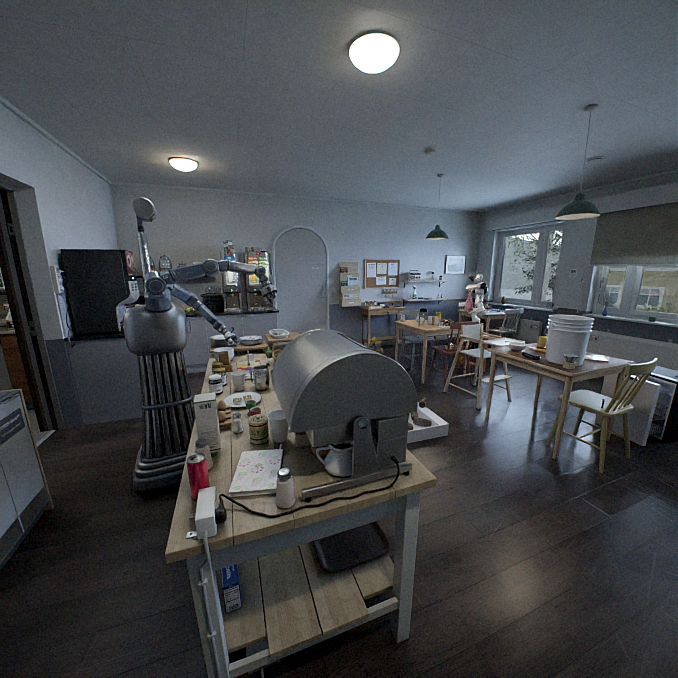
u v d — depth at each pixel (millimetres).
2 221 2325
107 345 2794
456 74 1855
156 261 4386
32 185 2335
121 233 4161
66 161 2891
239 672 920
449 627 1208
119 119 2365
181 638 1164
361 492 908
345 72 1846
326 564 1237
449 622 1227
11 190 2285
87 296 2753
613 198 3967
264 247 4885
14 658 1068
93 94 2013
